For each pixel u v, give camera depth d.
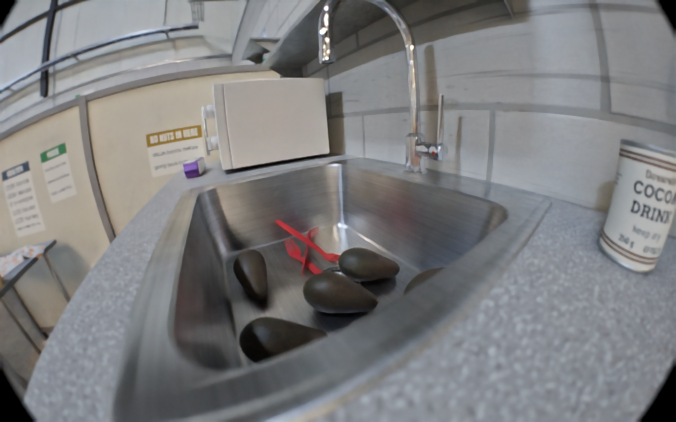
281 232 0.571
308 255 0.498
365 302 0.308
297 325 0.248
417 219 0.401
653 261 0.062
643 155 0.069
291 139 0.683
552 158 0.256
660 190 0.055
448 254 0.346
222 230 0.489
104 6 1.727
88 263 0.751
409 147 0.423
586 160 0.204
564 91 0.209
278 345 0.213
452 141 0.429
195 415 0.056
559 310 0.088
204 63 3.213
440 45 0.379
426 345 0.094
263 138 0.638
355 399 0.072
